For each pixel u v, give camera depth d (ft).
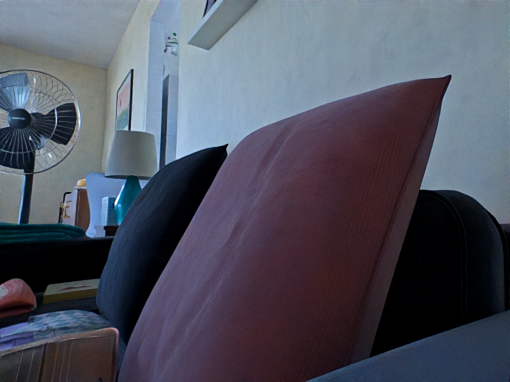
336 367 0.867
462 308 1.173
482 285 1.228
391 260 1.055
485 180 2.265
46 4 12.450
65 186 16.105
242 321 0.899
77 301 3.720
